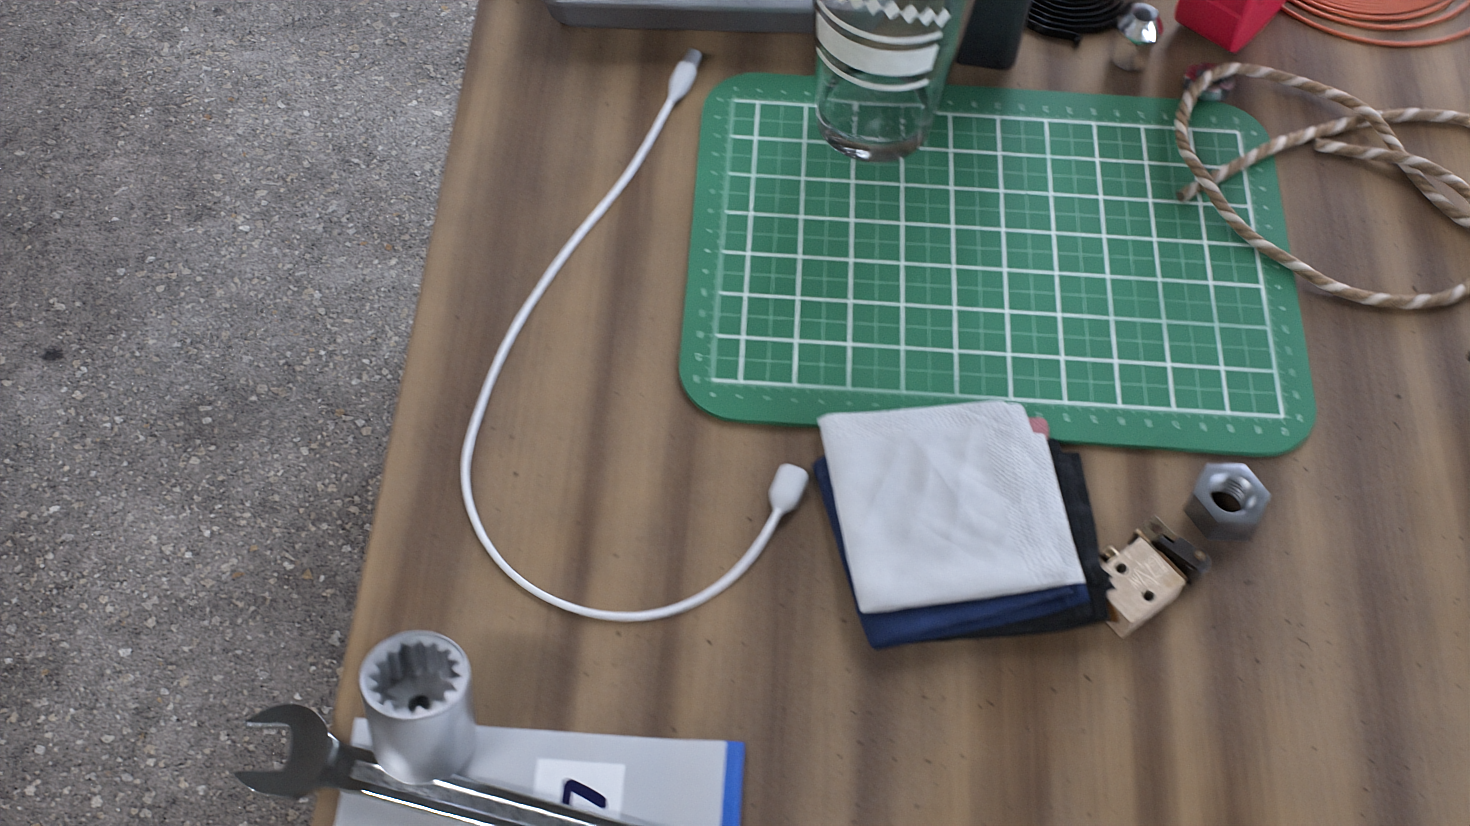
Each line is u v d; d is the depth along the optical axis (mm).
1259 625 672
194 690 1539
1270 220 788
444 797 614
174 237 1836
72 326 1765
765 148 804
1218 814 627
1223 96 828
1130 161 806
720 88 825
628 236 775
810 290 756
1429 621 675
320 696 1539
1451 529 700
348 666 650
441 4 2053
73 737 1510
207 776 1493
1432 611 678
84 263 1812
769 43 849
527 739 635
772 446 713
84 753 1502
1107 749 640
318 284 1806
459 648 607
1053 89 837
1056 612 658
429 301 751
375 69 1988
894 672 656
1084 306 756
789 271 762
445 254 766
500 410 719
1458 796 634
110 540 1624
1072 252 773
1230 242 780
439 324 744
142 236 1836
